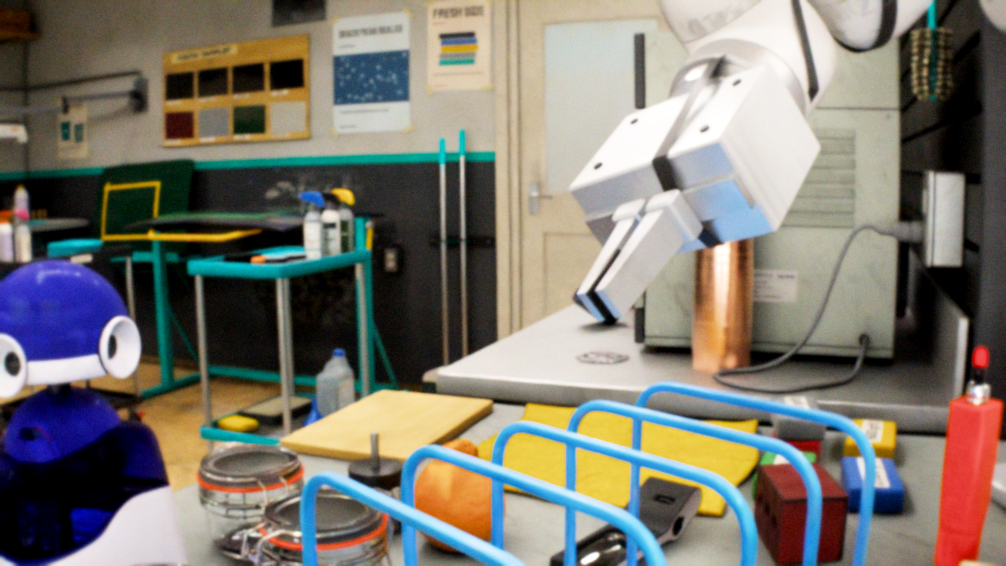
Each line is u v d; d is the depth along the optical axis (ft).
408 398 3.382
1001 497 2.162
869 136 3.503
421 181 14.480
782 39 1.557
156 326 17.166
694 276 3.658
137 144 16.793
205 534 2.162
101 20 16.843
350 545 1.680
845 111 3.529
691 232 1.372
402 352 15.026
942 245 3.171
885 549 1.980
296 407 10.040
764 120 1.364
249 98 15.549
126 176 16.584
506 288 14.091
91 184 17.438
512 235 13.993
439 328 14.697
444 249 14.029
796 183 1.394
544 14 13.374
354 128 14.831
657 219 1.356
